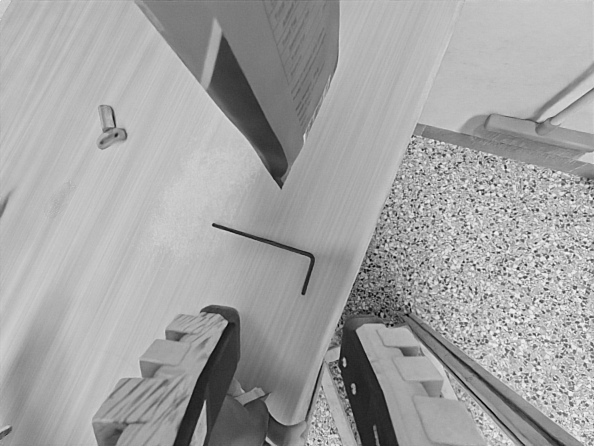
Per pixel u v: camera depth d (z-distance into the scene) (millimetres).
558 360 817
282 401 138
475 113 821
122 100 210
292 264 151
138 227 182
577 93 628
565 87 626
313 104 110
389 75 158
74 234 196
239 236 162
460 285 919
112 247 185
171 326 73
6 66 258
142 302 170
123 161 197
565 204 888
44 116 229
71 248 194
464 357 482
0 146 237
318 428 945
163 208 180
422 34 158
